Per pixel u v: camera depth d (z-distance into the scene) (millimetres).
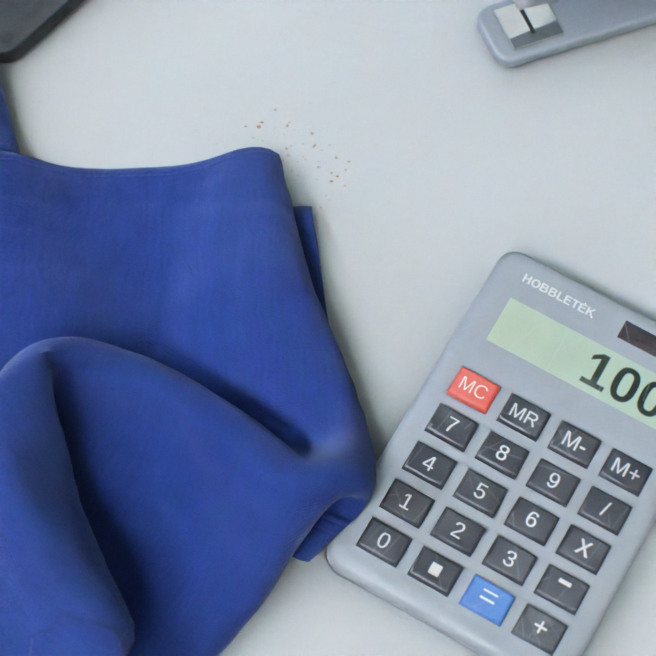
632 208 625
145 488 561
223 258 594
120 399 559
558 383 575
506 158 634
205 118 640
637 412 570
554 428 569
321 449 551
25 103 643
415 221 622
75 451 563
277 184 605
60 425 545
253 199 600
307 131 638
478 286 611
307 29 658
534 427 567
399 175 630
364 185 628
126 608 526
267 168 608
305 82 648
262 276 585
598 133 639
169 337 595
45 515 519
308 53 653
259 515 538
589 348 580
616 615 558
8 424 527
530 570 550
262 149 614
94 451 563
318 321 582
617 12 653
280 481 534
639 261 615
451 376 577
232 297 587
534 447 567
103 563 531
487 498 558
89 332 588
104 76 648
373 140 637
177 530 556
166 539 556
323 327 582
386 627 556
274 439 543
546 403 573
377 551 552
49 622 512
